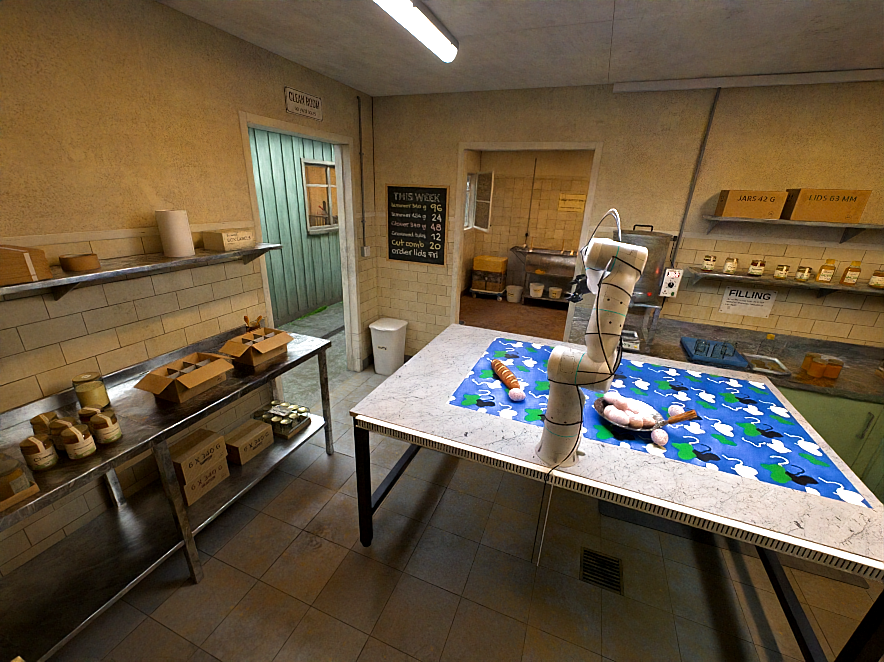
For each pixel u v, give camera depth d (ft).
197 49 5.949
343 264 11.107
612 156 8.784
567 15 5.247
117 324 5.535
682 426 5.291
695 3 4.792
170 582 5.631
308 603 5.422
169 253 5.587
